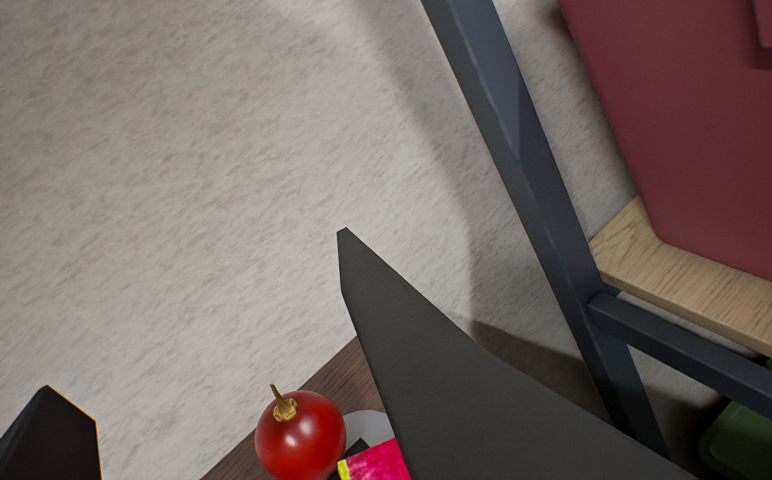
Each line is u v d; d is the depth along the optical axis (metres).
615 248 0.547
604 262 0.541
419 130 0.479
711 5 0.331
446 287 0.538
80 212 0.378
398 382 0.060
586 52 0.429
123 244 0.396
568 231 0.505
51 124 0.358
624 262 0.532
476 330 0.570
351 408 0.448
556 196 0.488
